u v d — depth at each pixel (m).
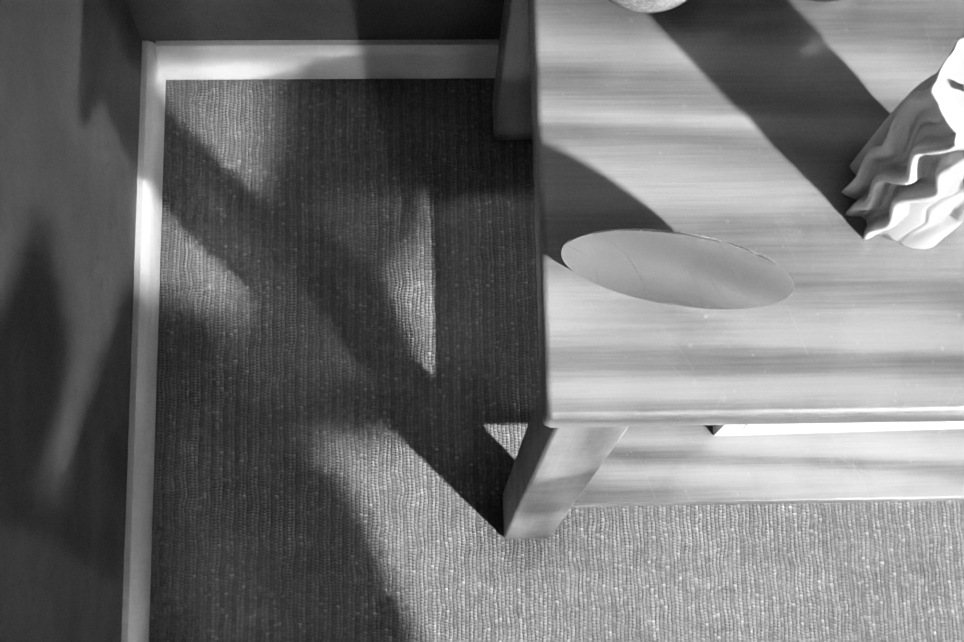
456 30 1.616
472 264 1.649
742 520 1.593
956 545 1.596
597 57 0.891
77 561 1.284
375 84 1.696
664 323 0.853
